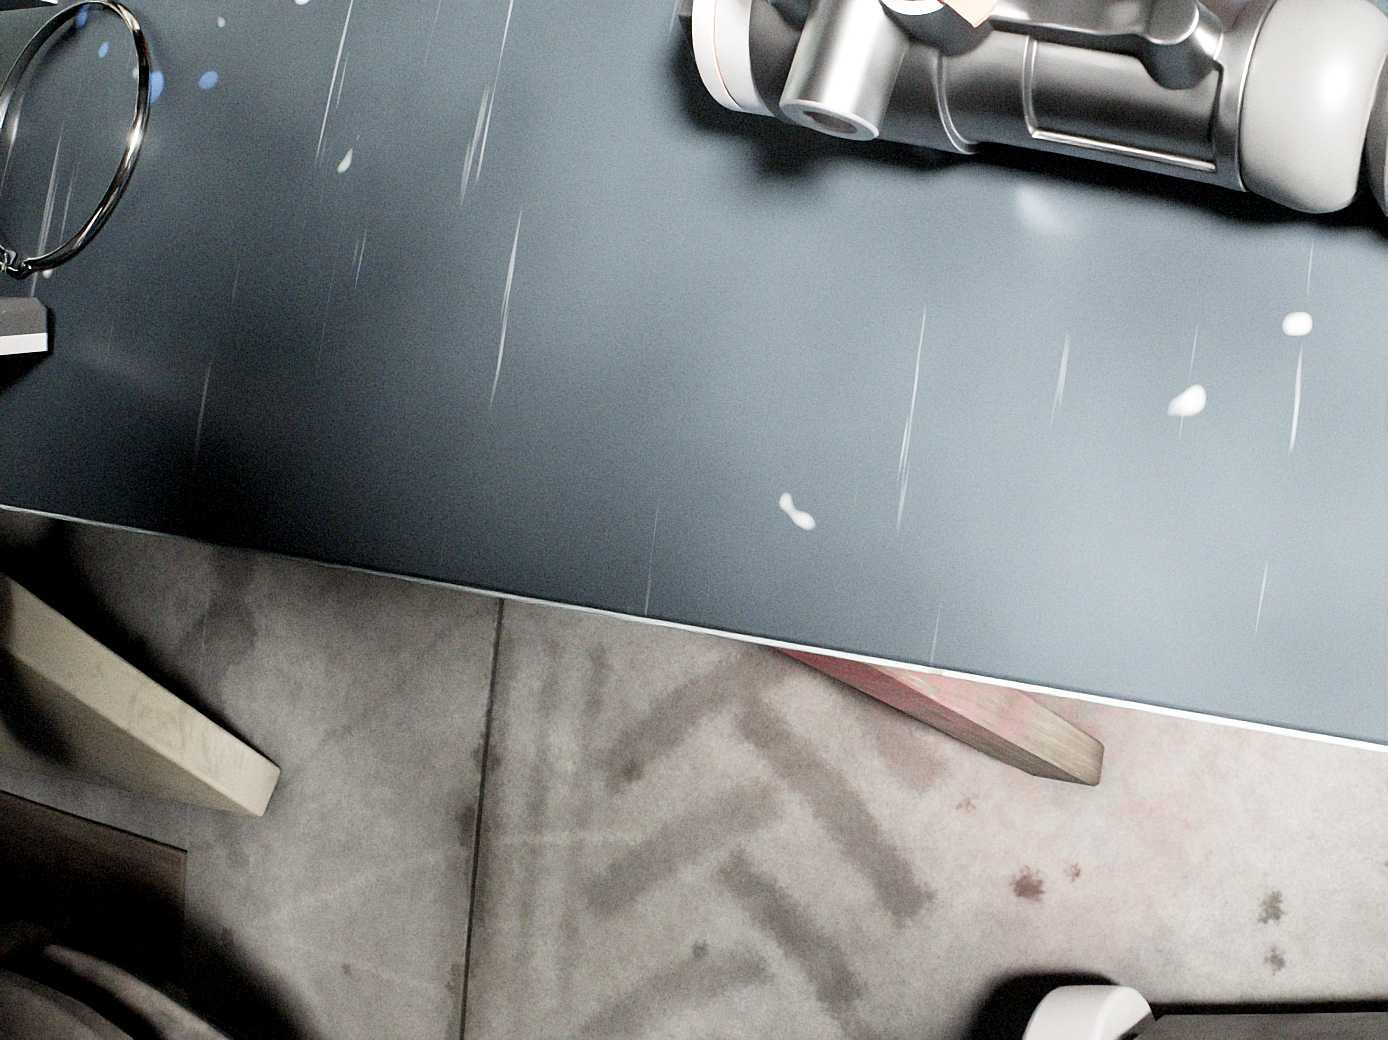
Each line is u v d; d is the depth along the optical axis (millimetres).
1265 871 966
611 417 184
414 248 198
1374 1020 847
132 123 221
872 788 1077
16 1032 771
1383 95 131
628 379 183
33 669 1055
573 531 186
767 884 1108
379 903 1258
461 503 193
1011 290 164
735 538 177
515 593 189
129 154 221
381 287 200
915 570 168
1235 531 154
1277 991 960
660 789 1146
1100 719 1013
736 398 177
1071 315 161
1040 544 162
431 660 1240
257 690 1324
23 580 1481
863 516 170
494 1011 1206
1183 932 986
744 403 177
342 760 1278
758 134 177
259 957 1318
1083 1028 854
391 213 200
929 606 167
